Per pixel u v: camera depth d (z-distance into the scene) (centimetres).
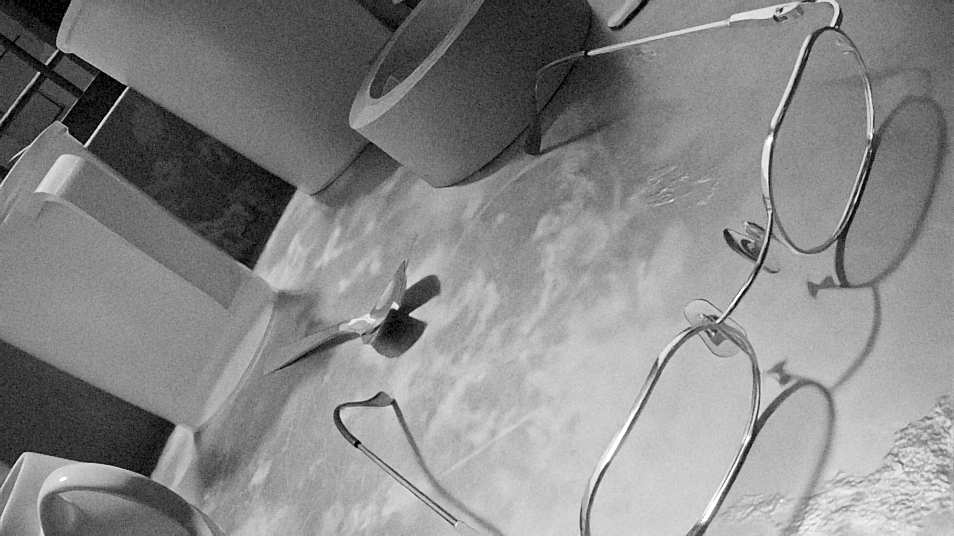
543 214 24.5
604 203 22.0
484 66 27.8
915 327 11.9
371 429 25.4
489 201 28.3
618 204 21.4
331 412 28.8
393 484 22.3
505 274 24.2
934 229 12.6
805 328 13.9
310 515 25.3
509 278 23.9
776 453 12.8
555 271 22.0
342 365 30.5
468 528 14.1
